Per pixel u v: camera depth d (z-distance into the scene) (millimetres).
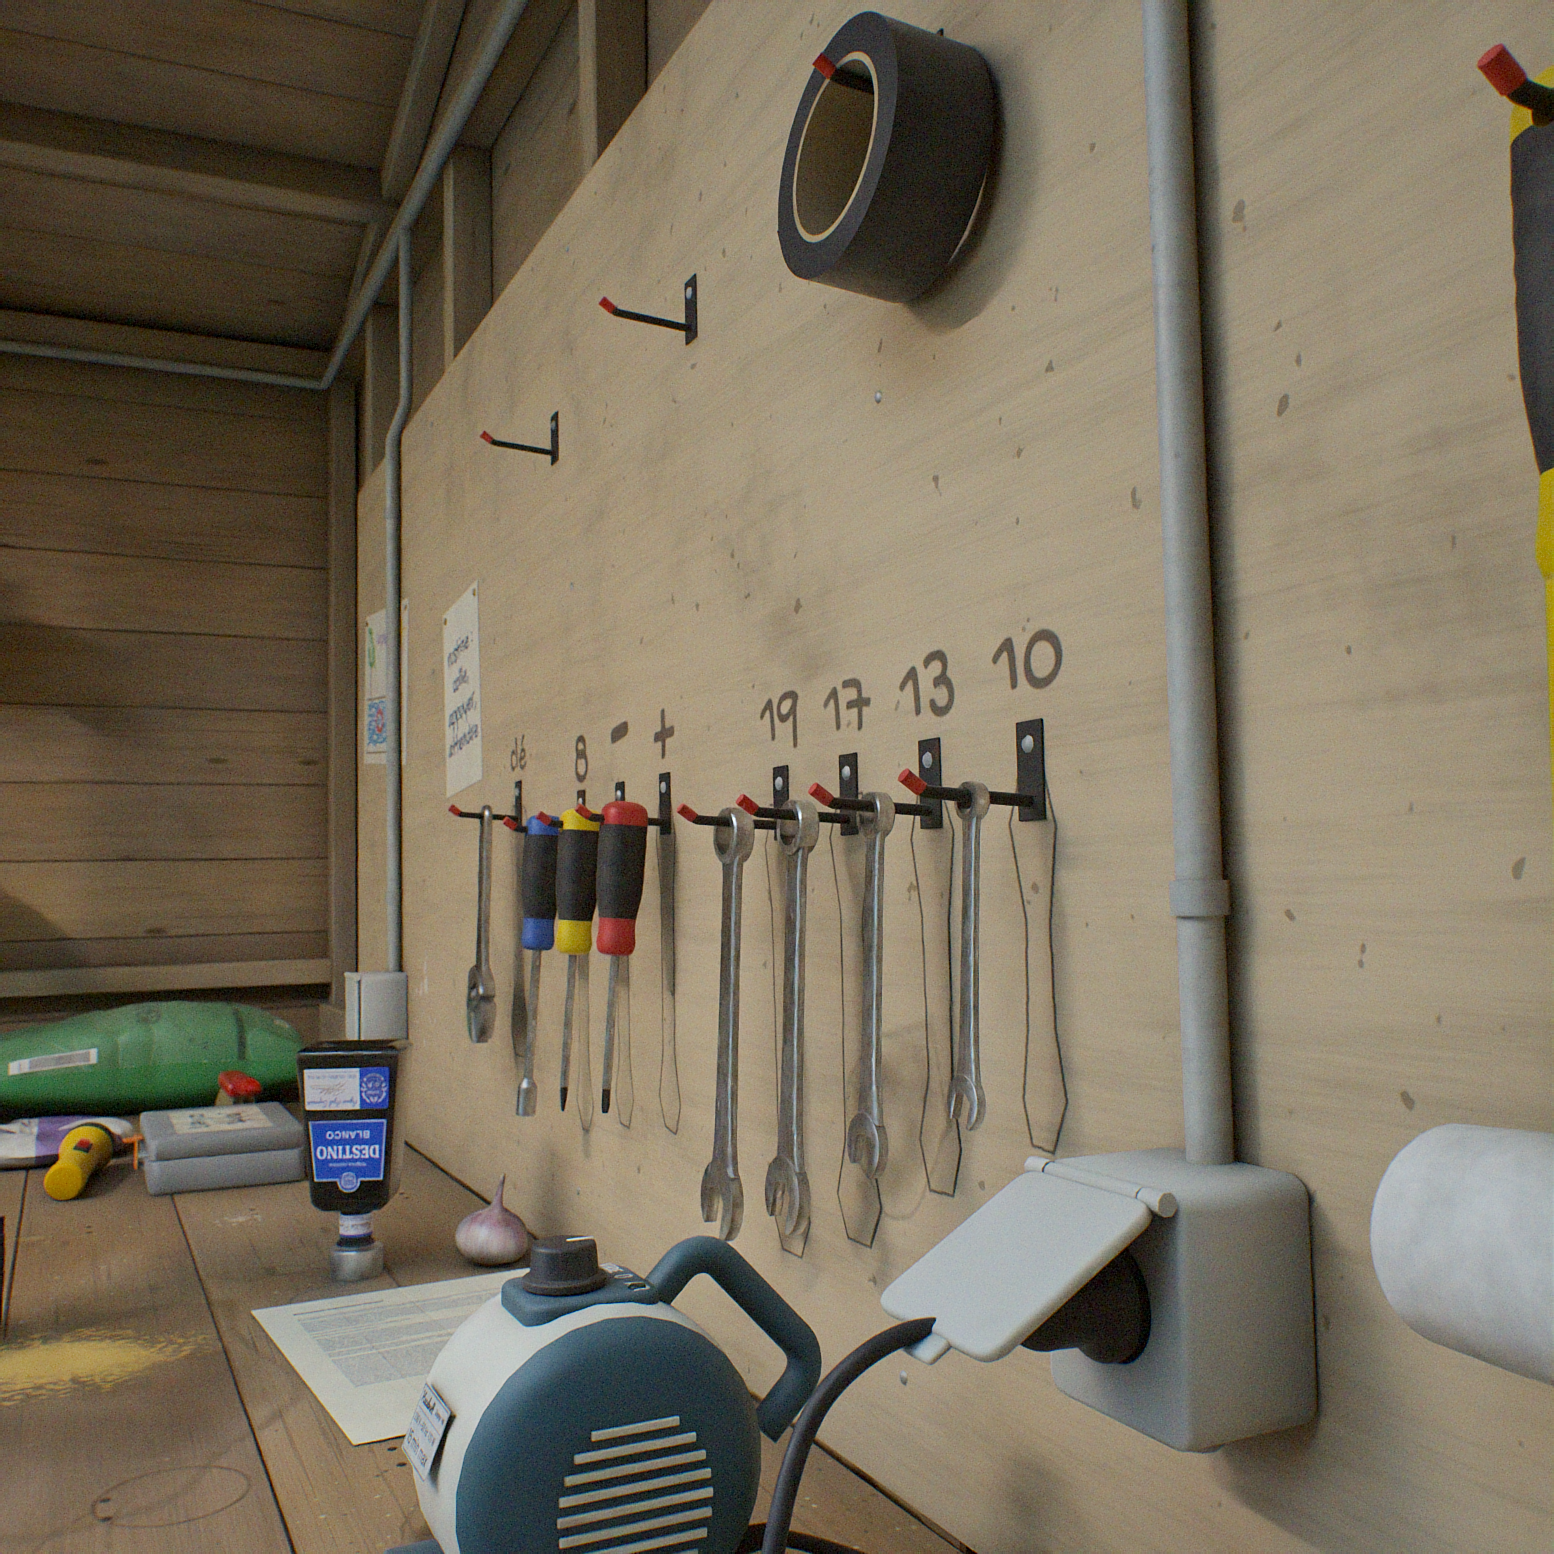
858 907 753
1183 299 518
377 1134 1133
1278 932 492
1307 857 481
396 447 1817
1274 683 495
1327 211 476
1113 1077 568
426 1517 561
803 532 815
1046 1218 476
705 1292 928
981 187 641
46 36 1819
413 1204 1402
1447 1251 350
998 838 641
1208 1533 519
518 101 1593
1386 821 452
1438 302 437
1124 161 568
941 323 687
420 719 1702
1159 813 546
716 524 925
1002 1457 633
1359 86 464
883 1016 729
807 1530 680
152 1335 1002
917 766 702
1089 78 589
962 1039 597
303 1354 950
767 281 861
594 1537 530
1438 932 434
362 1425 821
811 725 803
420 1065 1683
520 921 1317
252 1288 1116
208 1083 2023
